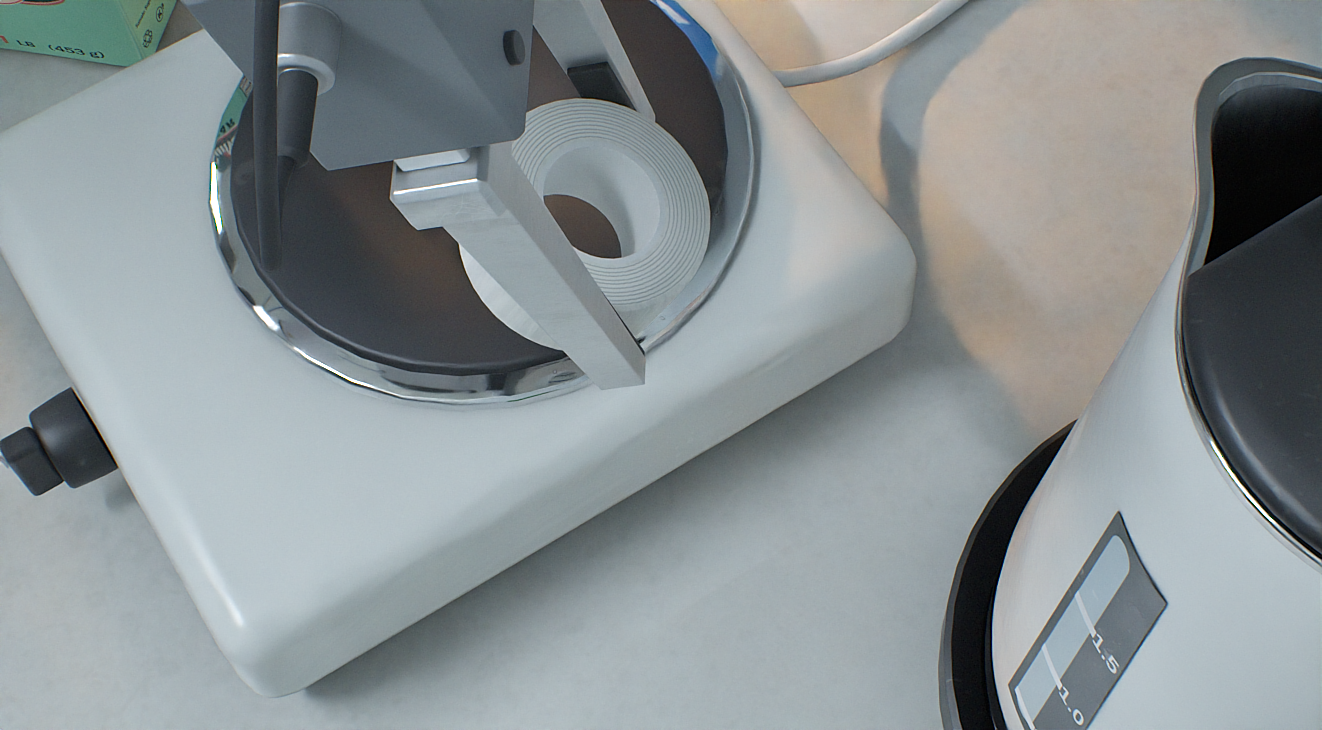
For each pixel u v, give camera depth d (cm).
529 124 44.1
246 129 60.3
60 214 60.5
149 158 61.3
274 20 25.4
